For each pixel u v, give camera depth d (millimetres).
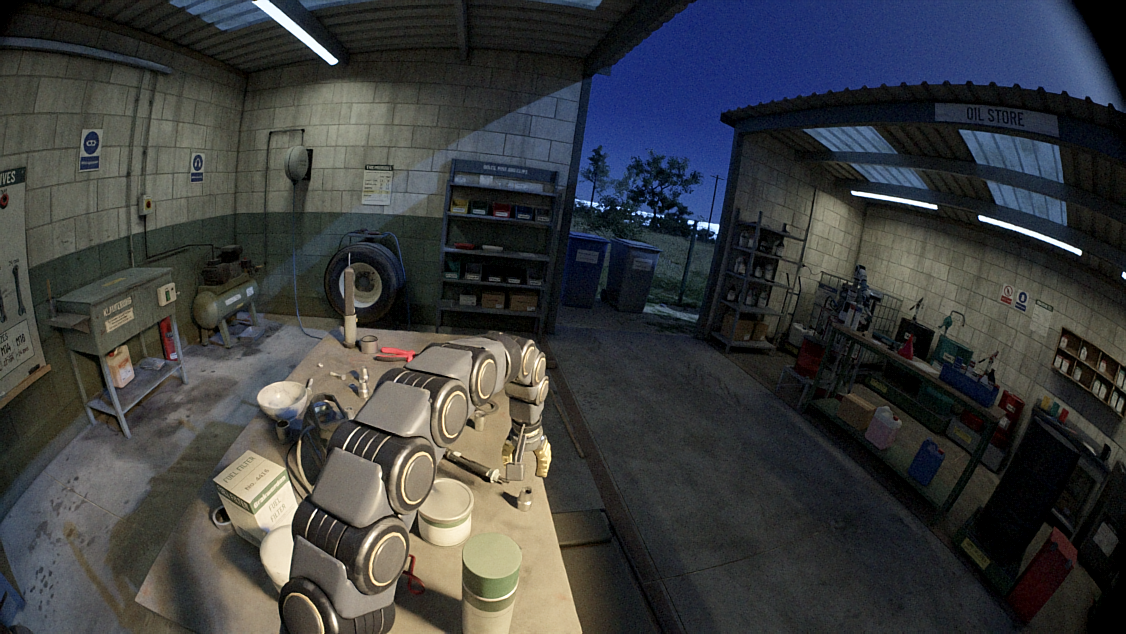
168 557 330
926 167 2099
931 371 1802
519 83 3119
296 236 3261
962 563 1030
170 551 341
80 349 1004
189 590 303
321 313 3602
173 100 1582
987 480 1750
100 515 758
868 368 4159
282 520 464
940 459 1558
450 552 547
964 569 978
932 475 1597
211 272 2363
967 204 2129
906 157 2319
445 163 3303
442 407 244
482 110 3168
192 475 1295
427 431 234
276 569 315
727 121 3832
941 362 2797
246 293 2836
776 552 1477
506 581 333
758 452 2360
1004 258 2074
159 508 1019
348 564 164
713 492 1938
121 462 1100
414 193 3358
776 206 4219
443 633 403
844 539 1498
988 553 959
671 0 1525
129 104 1122
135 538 804
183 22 1127
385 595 188
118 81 914
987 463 1943
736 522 1702
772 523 1682
